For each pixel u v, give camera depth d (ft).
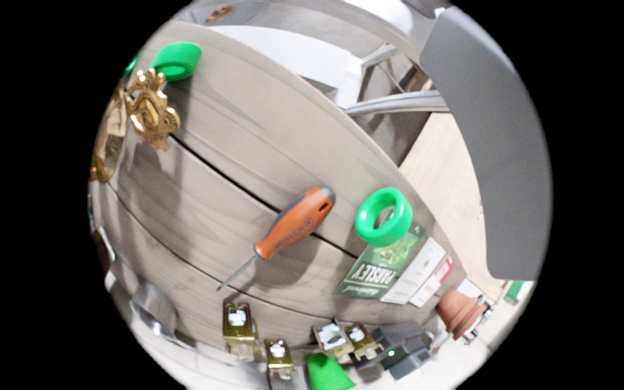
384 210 0.614
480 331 3.690
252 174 0.459
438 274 0.916
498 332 2.310
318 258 0.591
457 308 0.915
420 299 0.947
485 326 3.621
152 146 0.314
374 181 0.570
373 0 0.378
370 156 0.541
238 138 0.421
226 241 0.485
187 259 0.457
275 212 0.513
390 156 3.620
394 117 3.398
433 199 2.609
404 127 3.532
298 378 0.743
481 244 1.538
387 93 3.200
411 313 1.002
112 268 0.285
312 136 0.476
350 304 0.722
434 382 0.788
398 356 0.742
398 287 0.787
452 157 2.609
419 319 1.136
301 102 0.440
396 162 3.705
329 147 0.498
